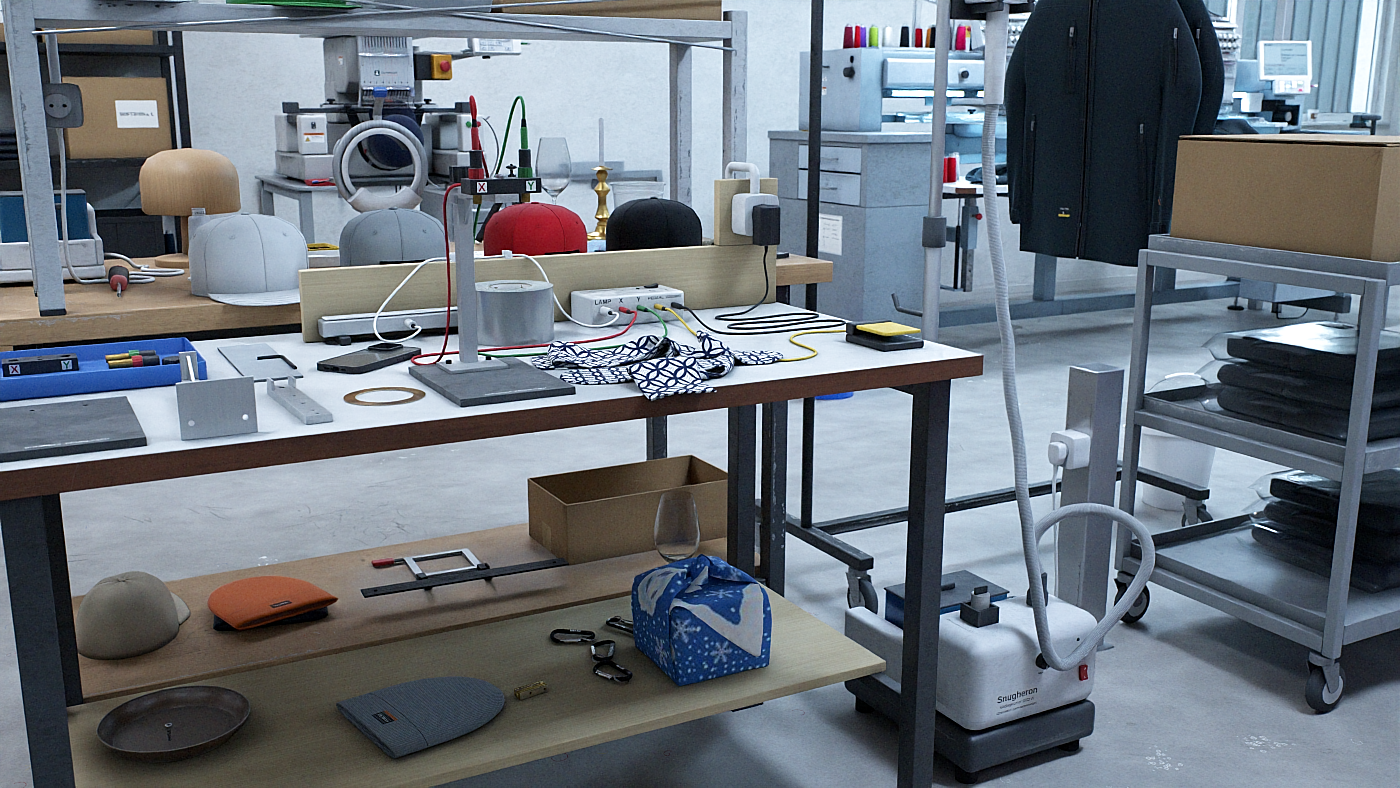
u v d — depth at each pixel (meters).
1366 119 6.934
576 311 2.113
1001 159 6.108
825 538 3.007
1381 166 2.281
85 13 1.822
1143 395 2.804
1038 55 3.371
